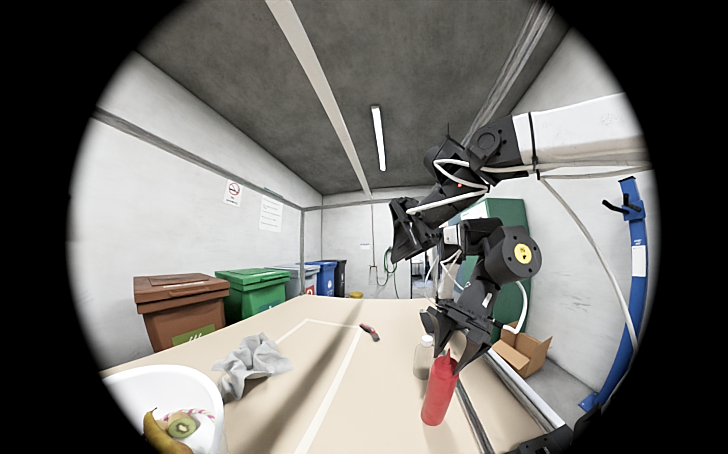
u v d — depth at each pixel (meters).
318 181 2.634
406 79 0.766
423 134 1.429
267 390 0.201
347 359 0.373
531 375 0.396
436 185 0.770
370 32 0.408
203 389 0.086
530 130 0.066
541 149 0.063
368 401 0.211
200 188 0.769
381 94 0.938
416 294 3.115
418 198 0.990
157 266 0.419
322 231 3.250
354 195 3.183
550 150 0.056
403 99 0.976
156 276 0.332
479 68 0.501
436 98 0.908
